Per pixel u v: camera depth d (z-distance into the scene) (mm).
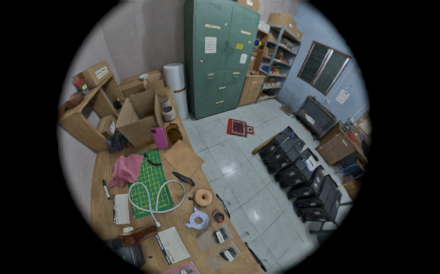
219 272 165
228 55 1177
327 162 1388
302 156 994
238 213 937
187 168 483
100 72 404
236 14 730
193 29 741
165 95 873
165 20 763
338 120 1327
